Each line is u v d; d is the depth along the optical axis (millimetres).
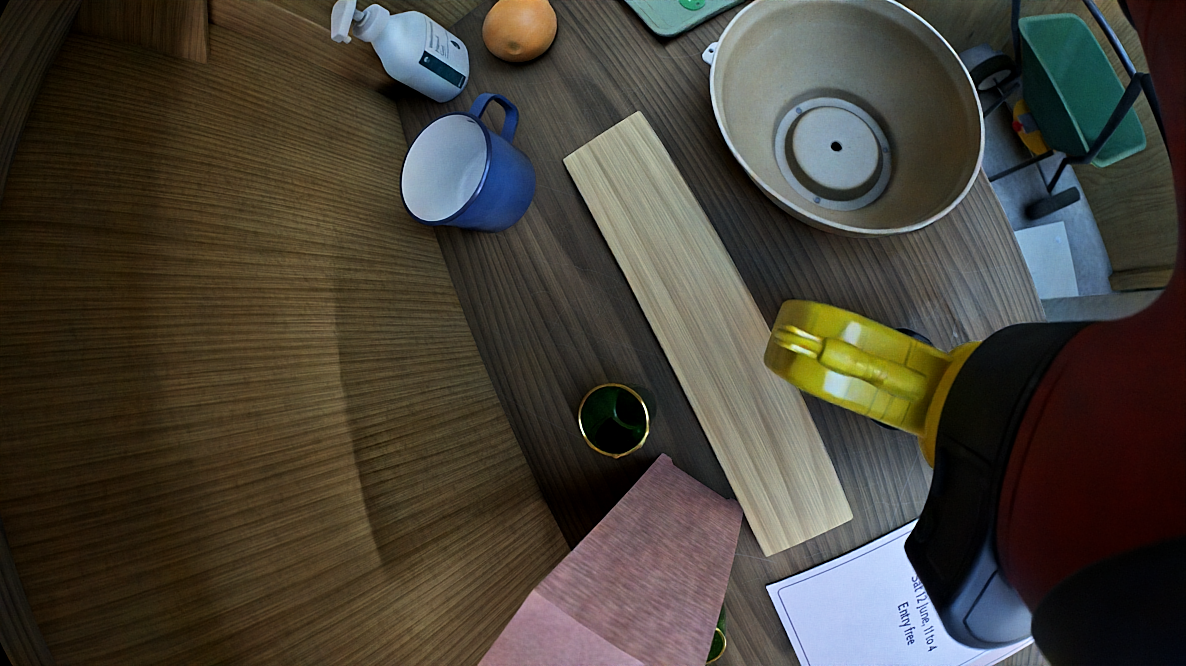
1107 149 463
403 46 318
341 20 252
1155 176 418
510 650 161
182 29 149
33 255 64
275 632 133
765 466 304
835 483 287
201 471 140
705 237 315
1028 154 867
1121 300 425
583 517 372
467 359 383
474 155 387
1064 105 470
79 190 95
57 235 80
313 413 221
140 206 139
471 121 319
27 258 59
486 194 317
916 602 273
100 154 108
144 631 70
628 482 359
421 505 264
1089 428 51
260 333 206
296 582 160
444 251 412
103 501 82
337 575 184
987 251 260
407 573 225
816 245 308
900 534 282
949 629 85
